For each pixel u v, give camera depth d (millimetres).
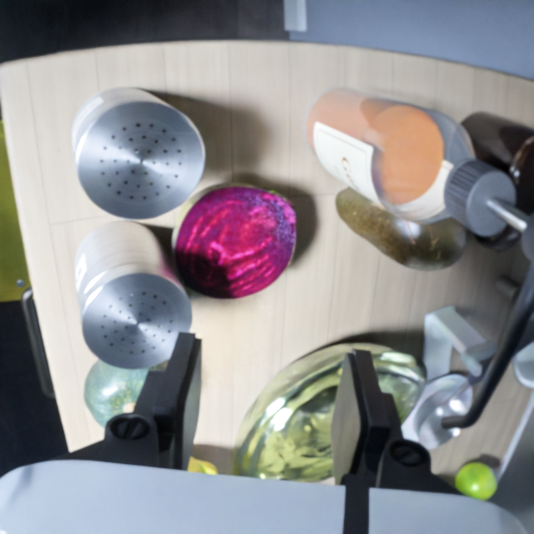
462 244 327
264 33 1052
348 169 293
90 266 324
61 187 340
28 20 945
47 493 85
